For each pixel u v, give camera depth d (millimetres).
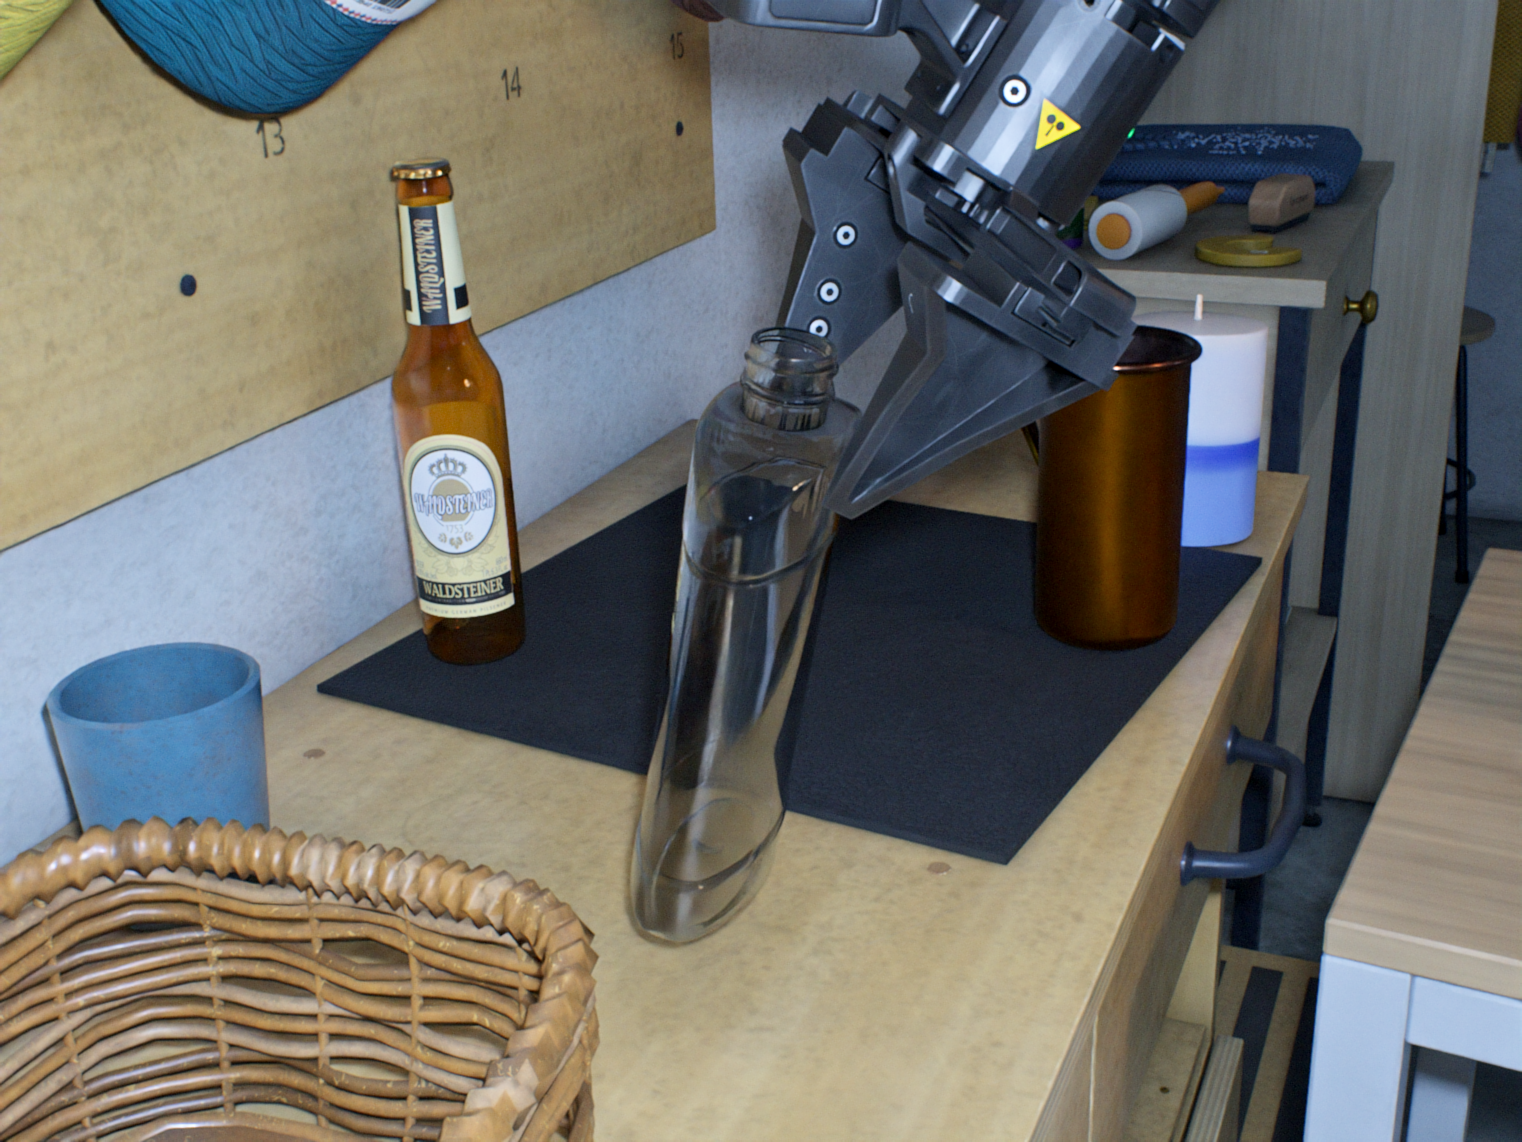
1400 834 720
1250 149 1903
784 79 1305
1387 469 2250
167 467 704
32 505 641
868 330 567
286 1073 531
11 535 634
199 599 776
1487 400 3359
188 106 691
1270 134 2002
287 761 759
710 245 1220
